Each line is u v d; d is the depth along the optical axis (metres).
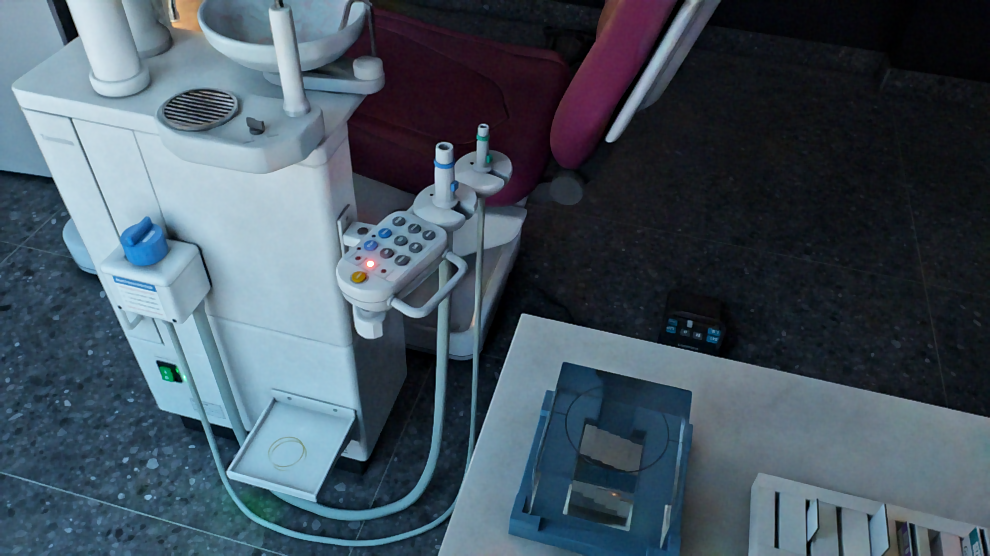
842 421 0.587
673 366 0.620
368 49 1.607
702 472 0.550
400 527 1.532
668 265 2.114
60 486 1.568
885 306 2.031
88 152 1.117
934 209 2.339
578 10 3.041
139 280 1.140
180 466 1.611
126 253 1.134
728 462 0.557
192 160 0.955
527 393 0.595
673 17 1.159
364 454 1.502
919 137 2.624
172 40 1.186
